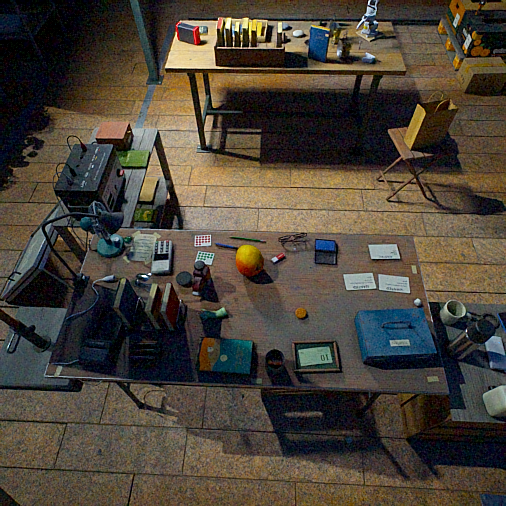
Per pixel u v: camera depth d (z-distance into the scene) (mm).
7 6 3952
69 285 2278
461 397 1463
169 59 2569
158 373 1413
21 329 1968
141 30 3320
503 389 1332
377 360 1390
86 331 1510
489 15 3584
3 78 3809
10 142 3264
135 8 3170
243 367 1396
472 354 1555
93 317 1543
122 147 2273
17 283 2173
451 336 1599
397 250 1690
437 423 1578
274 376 1400
